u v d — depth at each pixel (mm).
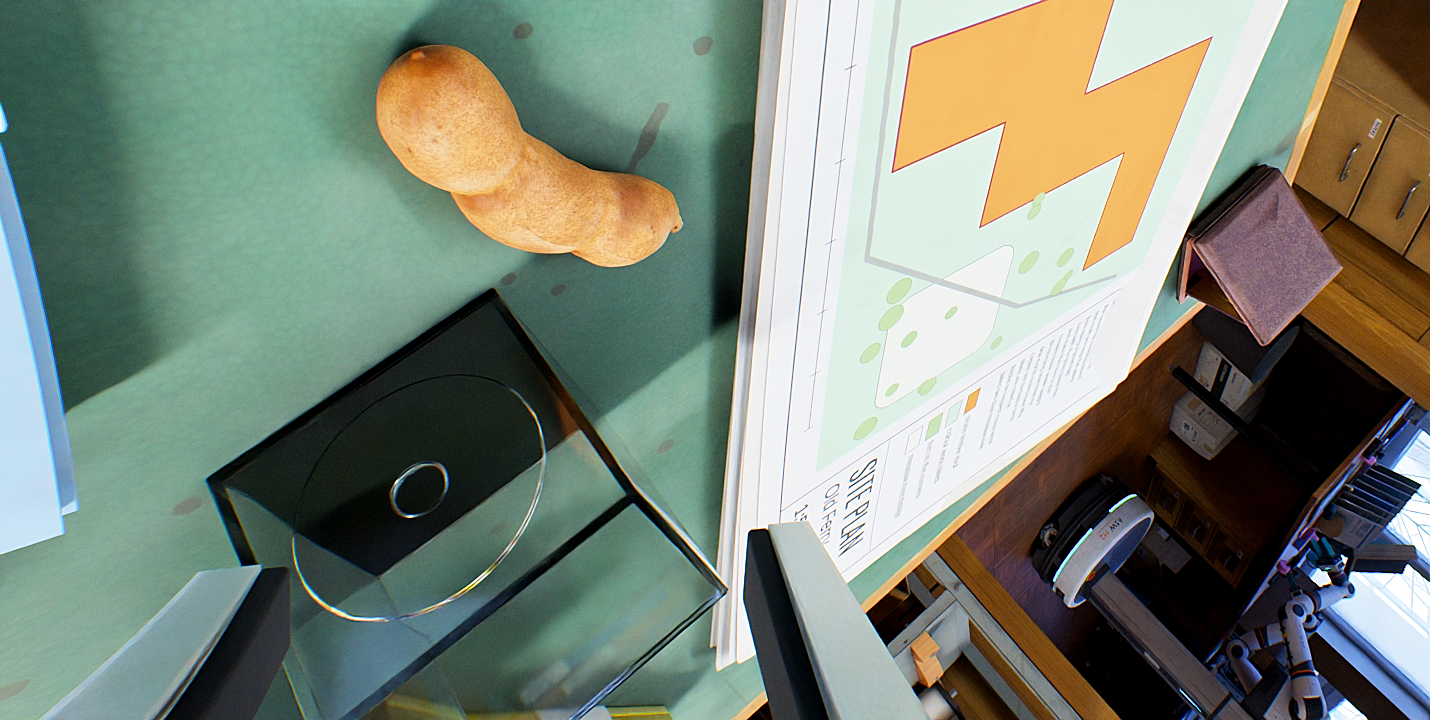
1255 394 4395
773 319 333
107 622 239
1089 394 638
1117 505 3990
